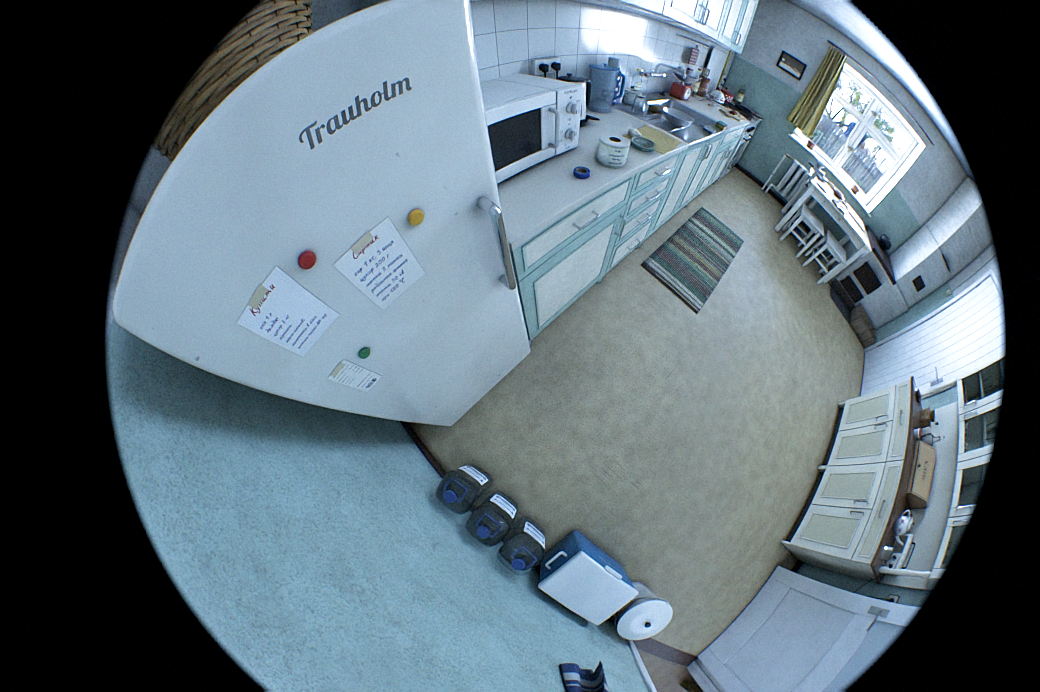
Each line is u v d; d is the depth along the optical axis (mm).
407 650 197
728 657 483
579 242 915
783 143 1539
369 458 721
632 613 703
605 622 799
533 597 725
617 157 688
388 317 421
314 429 540
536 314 1120
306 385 326
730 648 546
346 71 92
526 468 1203
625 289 1559
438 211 349
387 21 69
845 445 958
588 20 504
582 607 708
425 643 246
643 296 1546
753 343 1458
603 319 1485
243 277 141
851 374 1379
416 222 323
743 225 1870
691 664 622
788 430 1245
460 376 864
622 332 1460
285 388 282
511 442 1246
